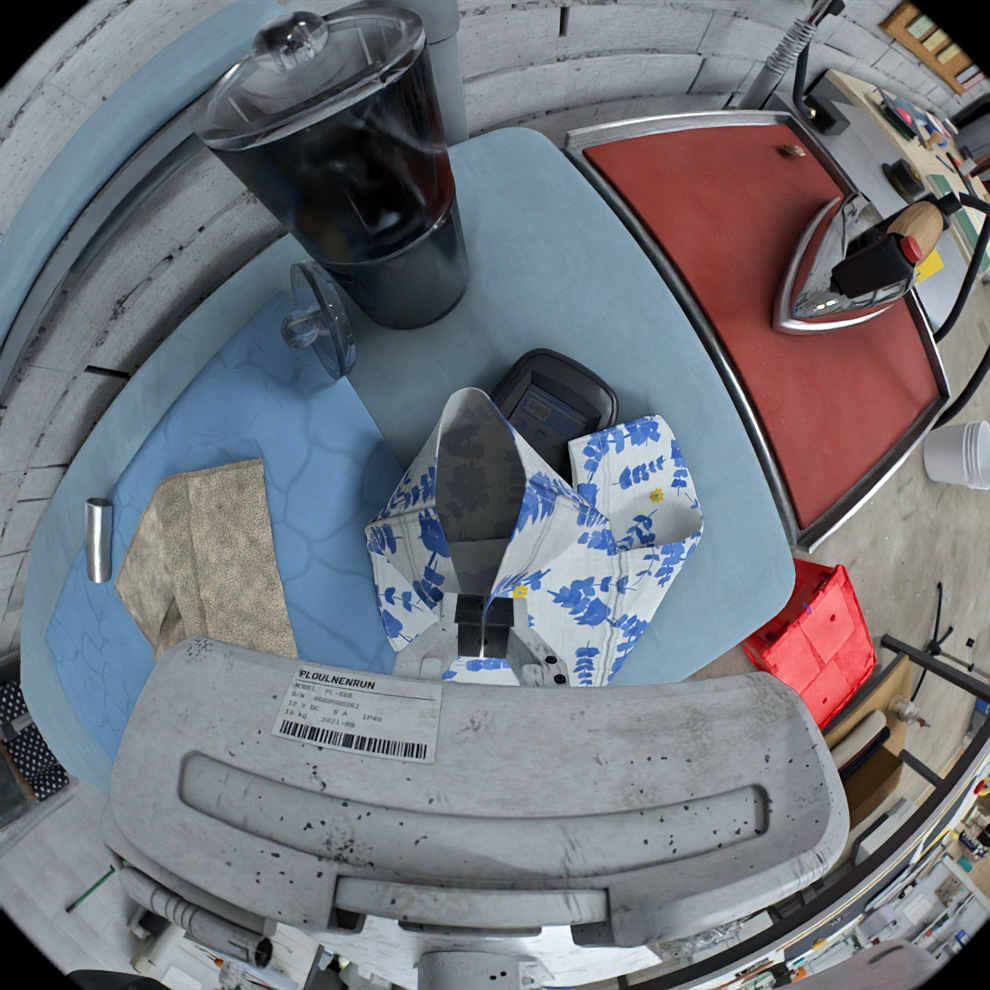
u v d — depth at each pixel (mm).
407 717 86
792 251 224
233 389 226
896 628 1178
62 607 246
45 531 240
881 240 121
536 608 214
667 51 258
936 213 97
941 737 1260
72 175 54
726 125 222
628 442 202
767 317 235
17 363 190
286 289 221
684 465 217
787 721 82
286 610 232
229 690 82
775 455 245
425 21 105
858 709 1004
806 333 228
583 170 236
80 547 239
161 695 73
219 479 222
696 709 91
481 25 190
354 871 50
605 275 219
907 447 231
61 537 239
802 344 235
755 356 237
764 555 231
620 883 51
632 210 235
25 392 231
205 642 94
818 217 211
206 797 56
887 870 317
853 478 243
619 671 238
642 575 203
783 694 91
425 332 223
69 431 370
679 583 233
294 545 234
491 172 213
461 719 88
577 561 205
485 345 223
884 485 1128
